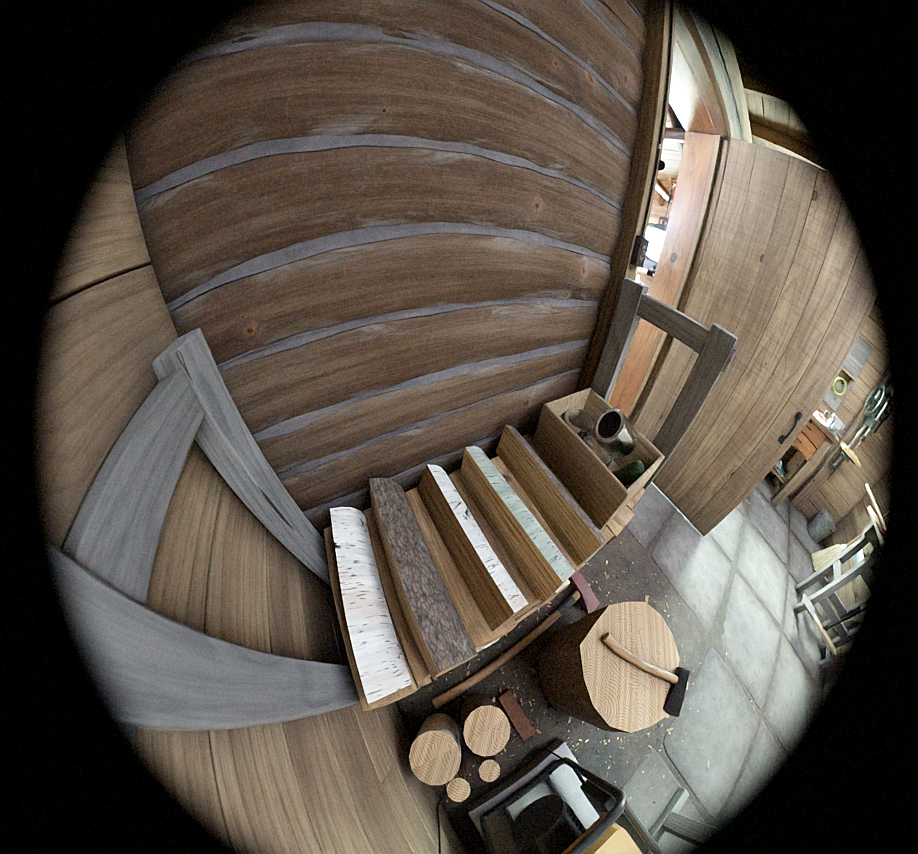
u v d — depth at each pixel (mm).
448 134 250
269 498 309
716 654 619
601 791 253
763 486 1340
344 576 392
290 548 386
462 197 320
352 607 356
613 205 460
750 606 714
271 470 344
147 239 109
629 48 173
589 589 940
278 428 387
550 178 359
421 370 492
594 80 227
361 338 389
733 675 510
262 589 284
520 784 420
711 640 678
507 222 385
